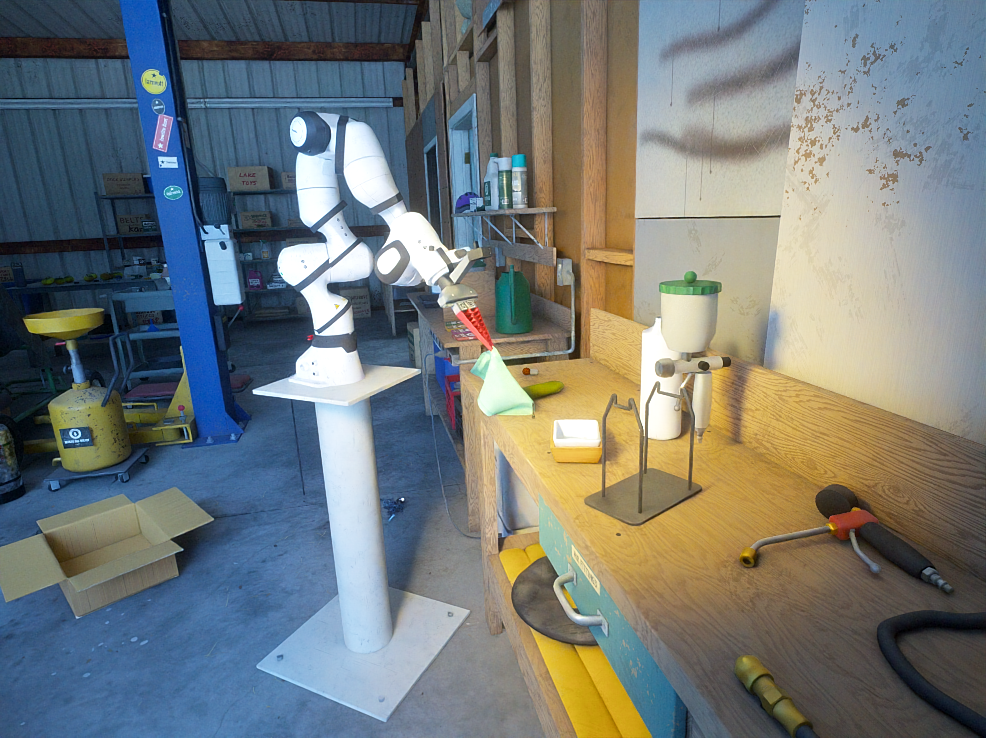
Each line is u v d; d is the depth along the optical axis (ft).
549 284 9.395
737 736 1.682
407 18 24.163
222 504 9.517
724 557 2.542
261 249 27.726
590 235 7.253
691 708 1.890
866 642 2.017
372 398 14.860
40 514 9.454
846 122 3.093
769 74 3.799
